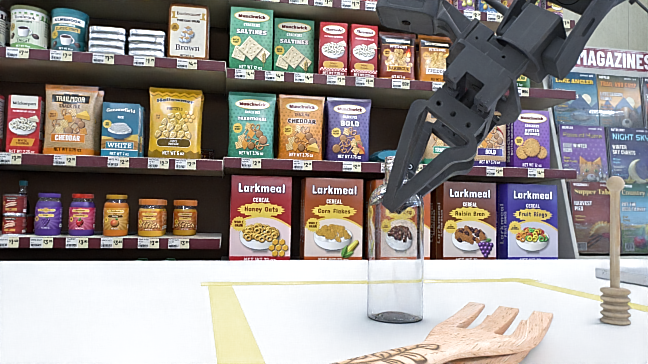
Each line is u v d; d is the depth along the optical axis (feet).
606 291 1.266
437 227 5.876
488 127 1.329
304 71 5.747
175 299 1.493
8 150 5.096
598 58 7.164
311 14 5.791
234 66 5.402
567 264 2.775
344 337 1.082
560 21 1.200
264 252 5.349
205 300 1.486
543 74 1.303
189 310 1.337
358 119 5.636
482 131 1.350
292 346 1.003
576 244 6.288
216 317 1.254
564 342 1.075
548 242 5.929
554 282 2.026
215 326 1.158
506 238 5.873
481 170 5.750
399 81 5.633
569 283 2.004
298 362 0.898
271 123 5.483
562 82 6.962
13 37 5.081
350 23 6.046
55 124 5.082
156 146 5.239
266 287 1.755
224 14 5.971
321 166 5.433
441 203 5.783
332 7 5.580
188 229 5.497
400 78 5.741
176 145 5.261
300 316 1.287
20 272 2.025
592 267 2.639
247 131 5.400
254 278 1.978
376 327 1.181
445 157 1.136
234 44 5.414
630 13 7.718
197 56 5.343
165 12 5.944
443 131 1.382
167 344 1.000
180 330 1.117
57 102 5.115
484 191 5.816
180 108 5.311
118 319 1.214
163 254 6.148
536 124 5.976
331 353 0.959
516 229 5.867
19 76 5.713
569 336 1.129
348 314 1.323
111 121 5.151
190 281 1.865
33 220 5.247
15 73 5.585
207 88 6.116
